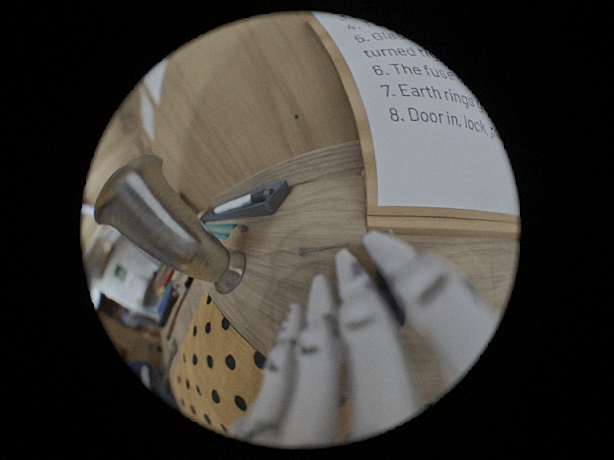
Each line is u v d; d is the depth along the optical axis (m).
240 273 0.123
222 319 0.088
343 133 0.135
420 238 0.067
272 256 0.127
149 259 1.187
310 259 0.105
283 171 0.219
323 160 0.173
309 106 0.114
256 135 0.178
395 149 0.053
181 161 0.299
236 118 0.147
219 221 0.336
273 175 0.236
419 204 0.062
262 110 0.131
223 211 0.362
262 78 0.078
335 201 0.147
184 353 0.053
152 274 1.080
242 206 0.287
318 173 0.198
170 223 0.058
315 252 0.108
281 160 0.216
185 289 0.147
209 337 0.074
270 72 0.069
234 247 0.177
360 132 0.059
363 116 0.050
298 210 0.168
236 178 0.304
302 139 0.166
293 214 0.166
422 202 0.059
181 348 0.062
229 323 0.083
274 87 0.092
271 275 0.110
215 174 0.316
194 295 0.136
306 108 0.117
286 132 0.162
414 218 0.070
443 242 0.052
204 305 0.111
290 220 0.159
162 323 0.096
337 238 0.108
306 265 0.102
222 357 0.055
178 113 0.113
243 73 0.066
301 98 0.104
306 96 0.100
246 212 0.208
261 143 0.192
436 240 0.057
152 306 0.961
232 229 0.232
